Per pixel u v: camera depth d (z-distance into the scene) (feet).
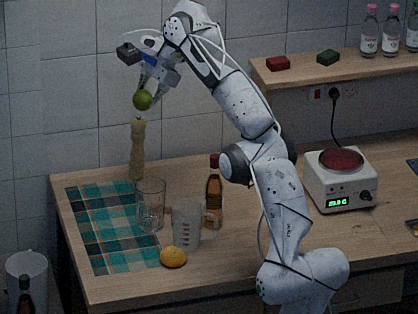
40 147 12.308
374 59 12.490
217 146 12.919
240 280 10.960
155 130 12.614
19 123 12.119
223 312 11.172
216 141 12.887
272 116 10.380
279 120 12.829
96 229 11.587
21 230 12.688
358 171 11.812
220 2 12.157
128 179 12.359
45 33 11.774
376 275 11.493
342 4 12.566
